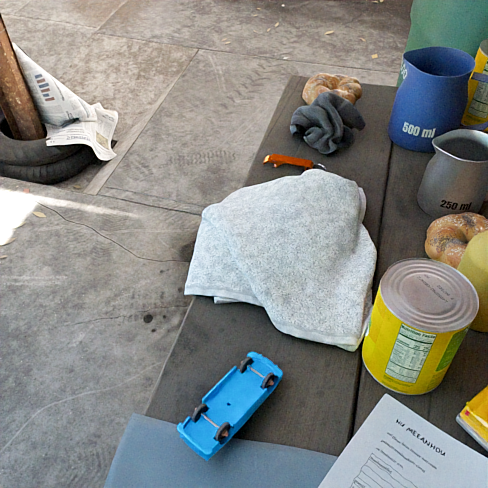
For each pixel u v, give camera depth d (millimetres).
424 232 623
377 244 627
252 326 533
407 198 664
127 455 445
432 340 417
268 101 2338
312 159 722
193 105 2322
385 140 749
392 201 661
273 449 446
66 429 1315
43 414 1343
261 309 548
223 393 457
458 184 597
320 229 561
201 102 2338
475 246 487
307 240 552
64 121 2088
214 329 531
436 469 436
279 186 610
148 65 2617
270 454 443
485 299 493
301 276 542
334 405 475
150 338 1489
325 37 2738
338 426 462
